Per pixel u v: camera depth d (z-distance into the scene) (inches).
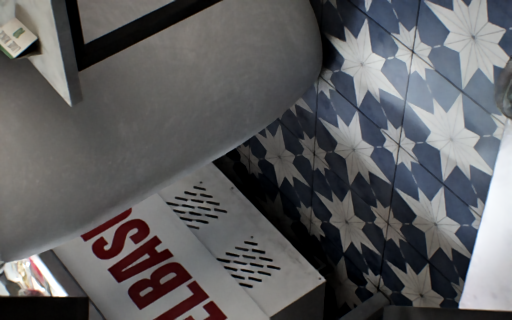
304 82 100.61
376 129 99.56
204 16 92.42
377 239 109.97
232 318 115.17
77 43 73.08
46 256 118.71
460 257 97.95
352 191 109.51
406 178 99.26
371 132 100.59
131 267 119.74
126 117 88.66
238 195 127.05
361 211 109.96
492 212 28.64
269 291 117.92
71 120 86.53
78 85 73.39
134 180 91.61
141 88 89.19
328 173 112.09
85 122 87.03
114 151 88.72
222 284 118.12
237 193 127.25
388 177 101.97
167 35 90.87
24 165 85.16
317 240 122.49
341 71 99.83
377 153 101.53
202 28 92.07
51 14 68.06
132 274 119.11
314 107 107.68
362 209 109.57
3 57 87.83
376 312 113.39
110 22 90.52
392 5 87.88
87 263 120.19
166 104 90.37
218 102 93.19
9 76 86.51
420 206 99.57
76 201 88.65
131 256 120.75
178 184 128.27
